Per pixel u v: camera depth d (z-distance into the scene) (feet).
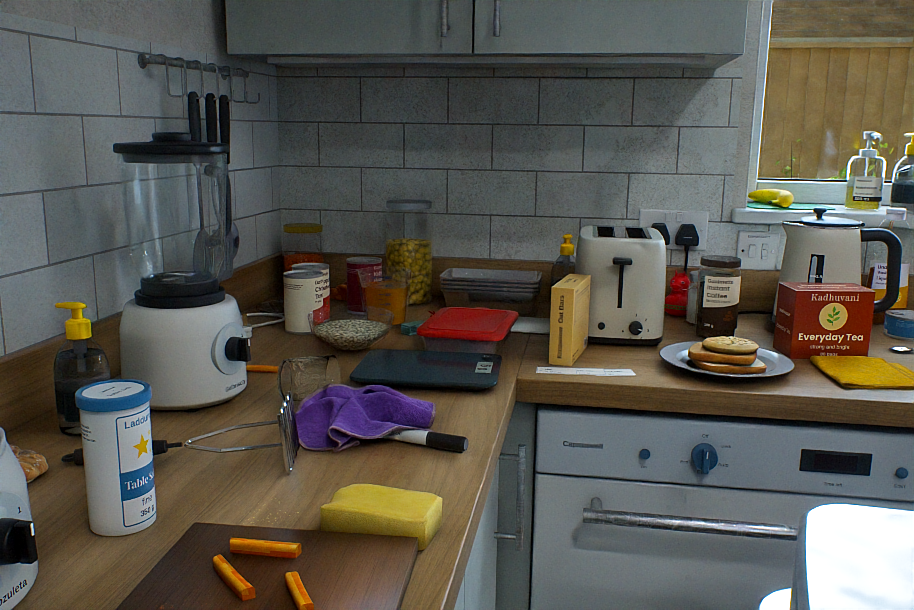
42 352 3.549
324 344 4.791
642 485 4.217
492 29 4.795
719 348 4.268
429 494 2.591
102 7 3.959
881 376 4.205
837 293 4.540
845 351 4.609
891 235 4.957
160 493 2.816
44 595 2.195
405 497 2.566
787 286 4.779
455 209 6.103
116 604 2.159
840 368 4.339
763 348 4.587
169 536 2.522
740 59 5.583
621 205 5.899
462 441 3.190
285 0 4.958
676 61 4.818
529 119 5.884
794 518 4.121
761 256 5.786
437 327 4.568
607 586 4.361
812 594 1.880
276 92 6.138
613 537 4.300
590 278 4.730
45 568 2.329
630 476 4.204
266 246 6.087
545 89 5.824
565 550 4.359
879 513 2.287
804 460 4.037
